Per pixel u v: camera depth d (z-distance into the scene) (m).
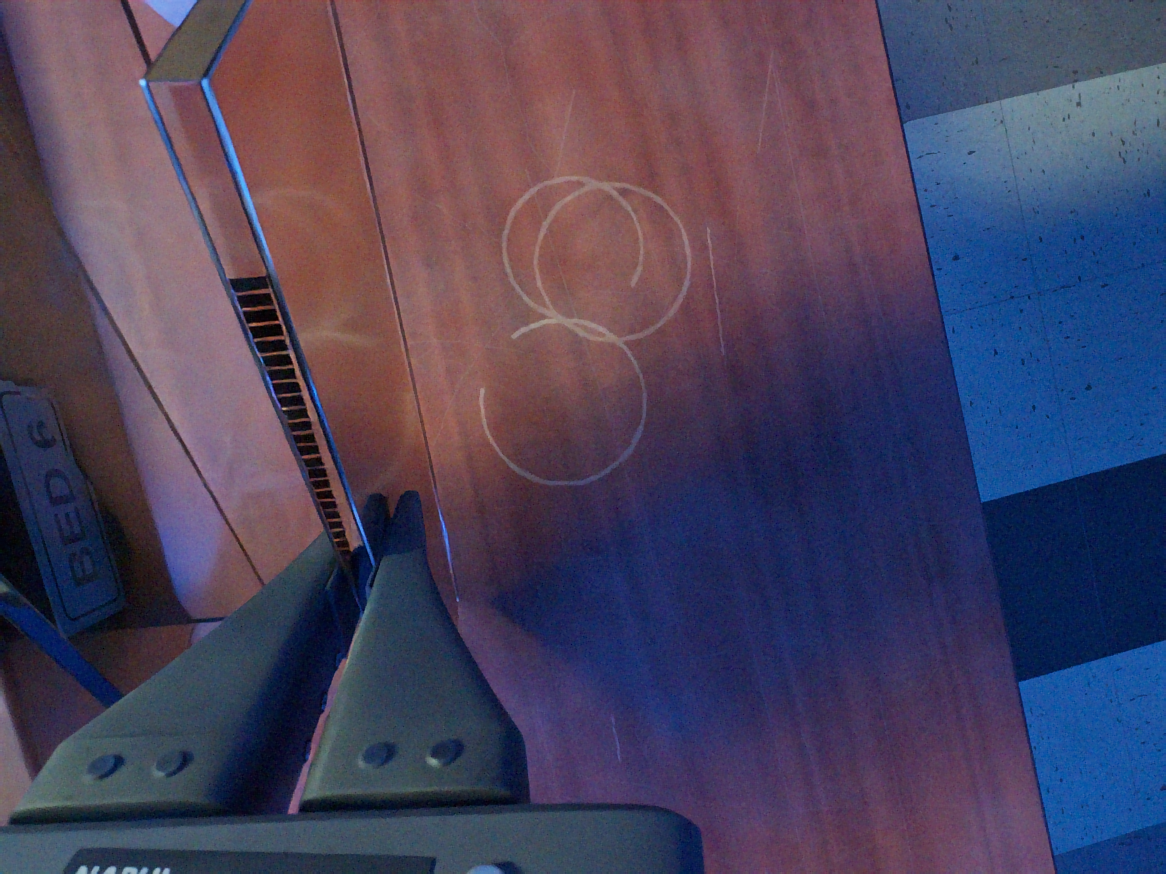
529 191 0.336
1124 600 1.241
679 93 0.340
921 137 1.168
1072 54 1.182
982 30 1.168
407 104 0.330
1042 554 1.224
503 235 0.336
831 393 0.353
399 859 0.095
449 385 0.338
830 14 0.344
